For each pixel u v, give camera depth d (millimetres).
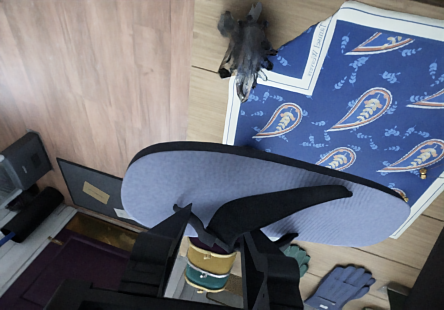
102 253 2285
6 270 2069
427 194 478
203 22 404
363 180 241
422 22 331
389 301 645
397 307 638
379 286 680
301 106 442
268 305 139
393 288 669
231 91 460
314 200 216
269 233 265
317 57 389
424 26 333
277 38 389
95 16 1298
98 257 2253
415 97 385
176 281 1838
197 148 203
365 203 247
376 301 724
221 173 214
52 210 2375
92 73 1513
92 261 2221
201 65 447
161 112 1547
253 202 206
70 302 118
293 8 360
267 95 447
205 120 514
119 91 1538
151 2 1184
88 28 1348
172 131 1612
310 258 688
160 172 209
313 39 376
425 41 342
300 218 253
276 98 445
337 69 391
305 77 411
